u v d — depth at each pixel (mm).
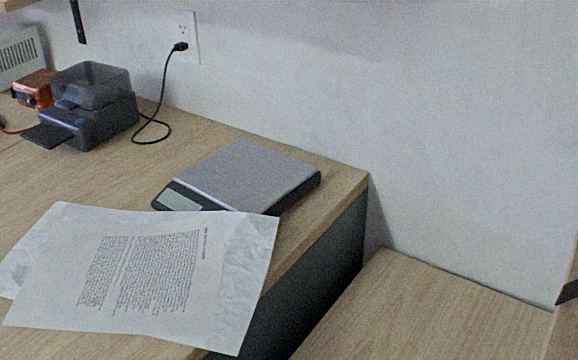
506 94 657
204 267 681
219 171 820
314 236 760
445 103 721
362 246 966
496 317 760
